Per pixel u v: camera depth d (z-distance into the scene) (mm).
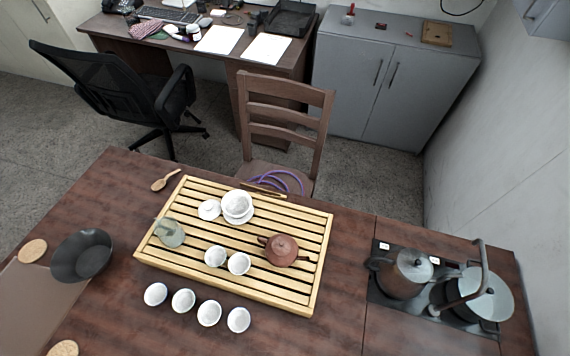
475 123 1416
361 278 840
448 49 1459
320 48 1610
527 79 1091
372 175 1971
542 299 778
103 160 1089
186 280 825
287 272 791
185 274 792
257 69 1526
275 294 755
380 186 1915
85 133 2152
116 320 758
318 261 807
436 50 1455
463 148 1476
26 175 1903
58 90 2456
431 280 779
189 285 817
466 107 1565
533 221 881
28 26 1953
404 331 758
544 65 1014
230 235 854
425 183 1896
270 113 1183
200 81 2582
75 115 2270
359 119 1941
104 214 949
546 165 886
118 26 1666
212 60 2402
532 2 855
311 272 837
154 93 1790
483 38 1574
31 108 2308
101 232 846
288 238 781
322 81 1783
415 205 1830
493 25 1493
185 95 1805
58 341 726
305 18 1774
